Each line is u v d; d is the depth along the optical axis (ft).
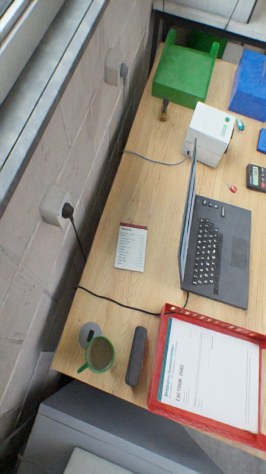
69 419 2.153
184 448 2.625
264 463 4.061
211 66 3.684
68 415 2.164
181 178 3.007
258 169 3.042
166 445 2.464
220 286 2.509
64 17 1.750
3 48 1.349
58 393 2.733
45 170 1.801
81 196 2.839
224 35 3.934
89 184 3.039
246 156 3.177
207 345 2.339
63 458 2.057
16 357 2.161
